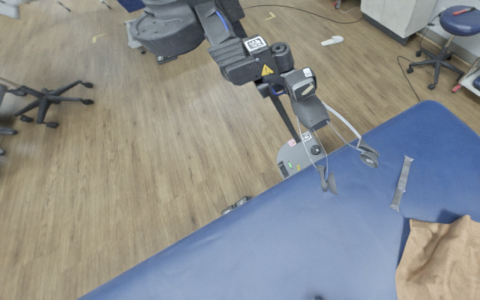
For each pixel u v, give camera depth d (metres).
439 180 0.511
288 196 0.502
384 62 1.756
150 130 1.431
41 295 0.930
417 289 0.368
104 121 1.489
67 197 1.182
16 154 1.356
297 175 0.541
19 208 1.155
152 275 0.421
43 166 1.299
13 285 0.955
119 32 2.161
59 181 1.239
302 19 2.189
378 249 0.432
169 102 1.574
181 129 1.427
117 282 0.421
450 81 1.604
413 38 1.935
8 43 2.110
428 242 0.424
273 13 2.280
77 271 0.978
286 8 2.333
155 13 0.349
